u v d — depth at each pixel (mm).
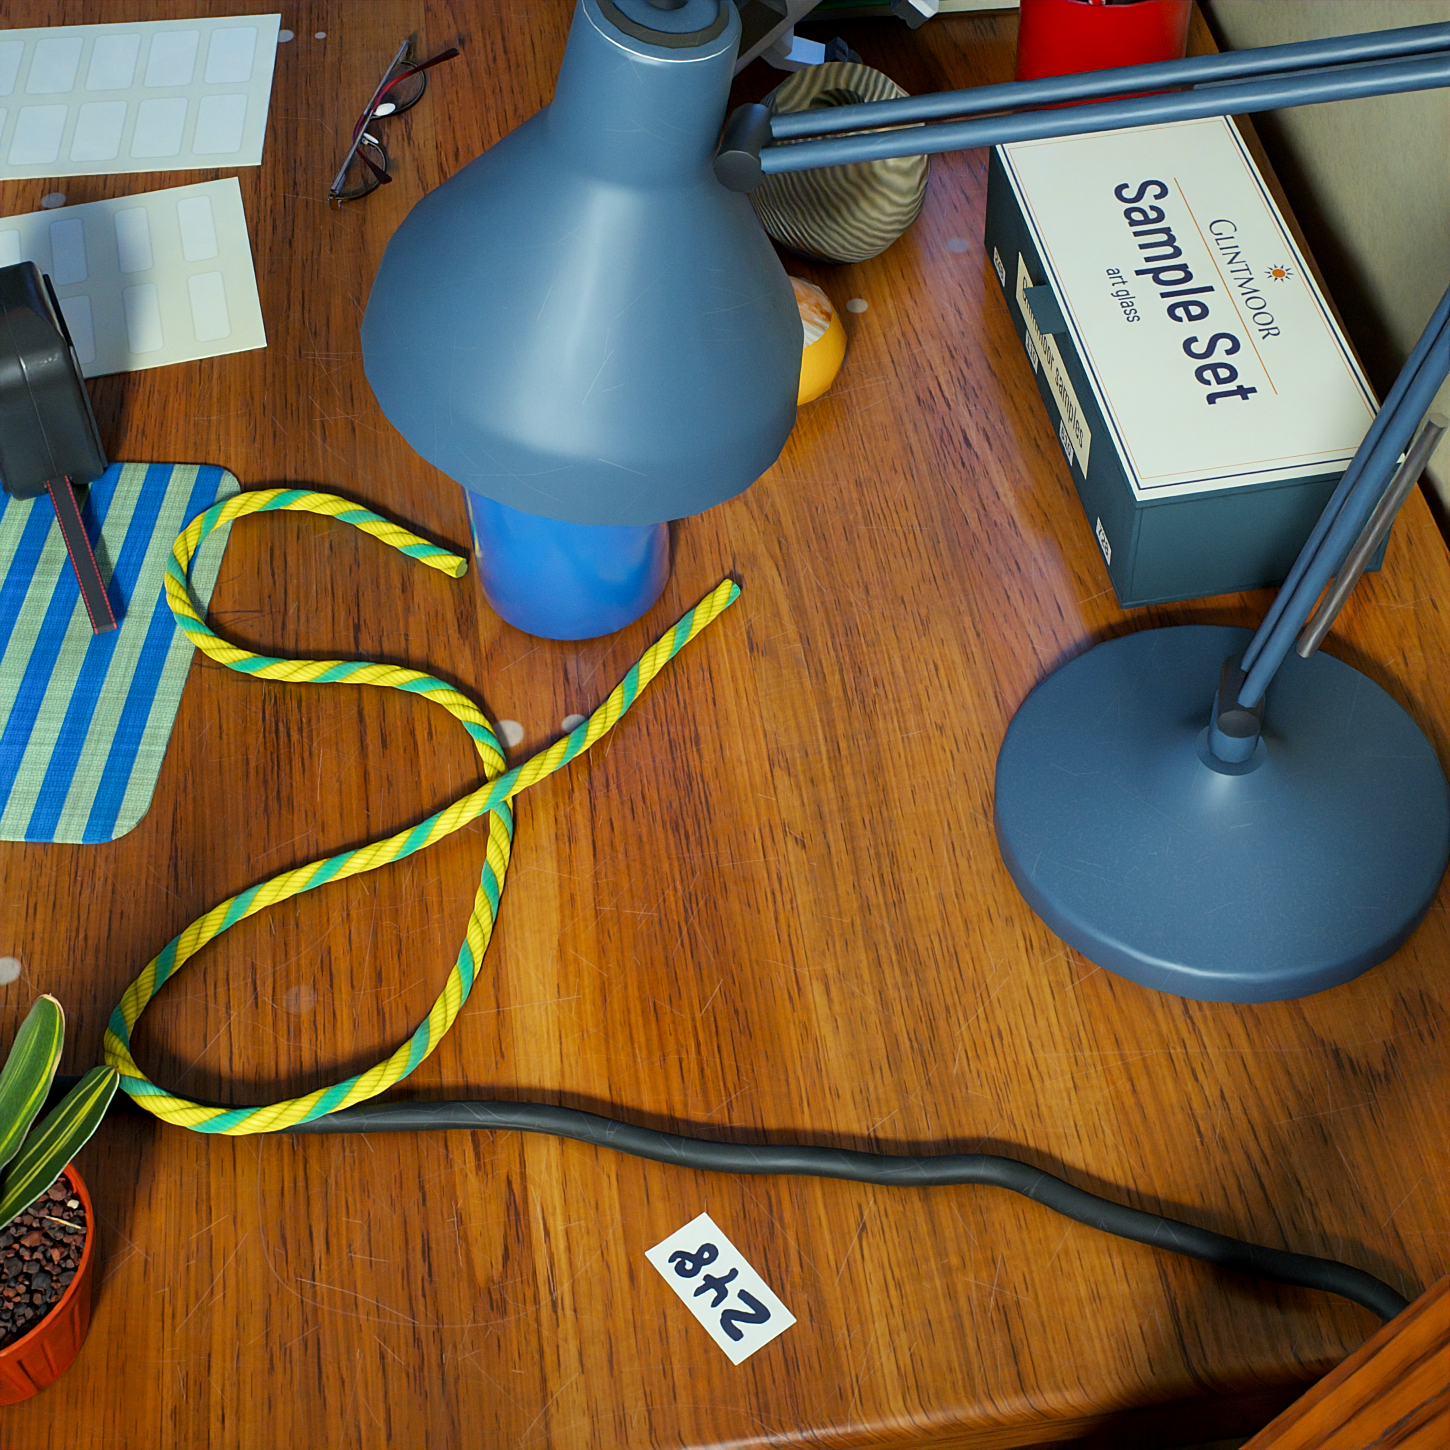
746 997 845
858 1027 835
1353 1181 788
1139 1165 796
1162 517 919
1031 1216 785
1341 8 1074
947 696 932
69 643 966
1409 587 959
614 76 662
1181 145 1051
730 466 744
